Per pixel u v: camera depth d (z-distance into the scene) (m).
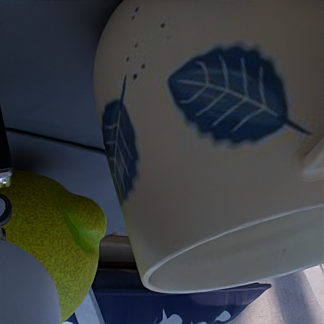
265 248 0.320
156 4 0.262
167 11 0.259
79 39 0.299
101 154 0.403
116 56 0.268
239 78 0.248
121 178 0.270
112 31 0.273
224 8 0.255
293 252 0.319
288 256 0.319
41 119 0.351
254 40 0.251
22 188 0.365
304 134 0.245
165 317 0.953
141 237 0.263
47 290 0.231
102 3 0.281
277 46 0.252
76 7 0.280
